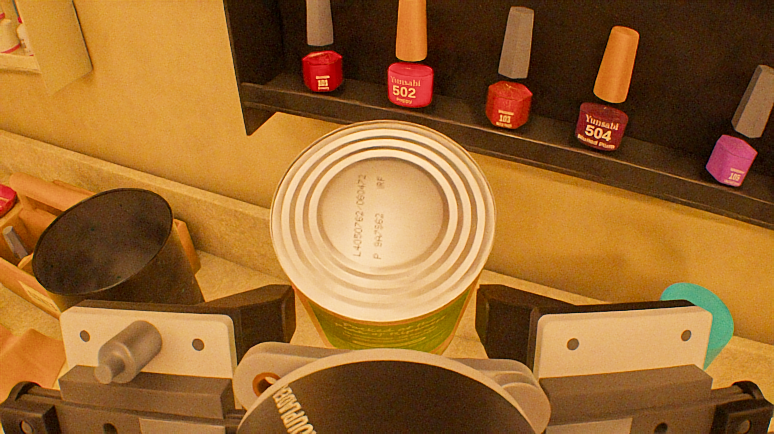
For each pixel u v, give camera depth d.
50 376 0.415
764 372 0.343
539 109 0.314
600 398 0.091
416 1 0.265
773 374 0.340
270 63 0.350
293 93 0.310
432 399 0.059
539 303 0.143
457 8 0.291
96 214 0.325
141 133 0.506
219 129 0.453
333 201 0.162
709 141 0.276
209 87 0.423
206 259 0.544
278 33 0.348
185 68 0.419
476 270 0.150
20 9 0.362
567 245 0.383
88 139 0.559
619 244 0.362
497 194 0.379
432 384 0.063
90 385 0.090
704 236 0.325
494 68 0.308
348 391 0.061
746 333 0.362
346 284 0.148
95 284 0.346
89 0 0.408
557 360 0.098
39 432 0.085
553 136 0.296
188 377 0.097
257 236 0.488
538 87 0.304
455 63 0.316
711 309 0.258
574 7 0.262
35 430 0.085
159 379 0.095
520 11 0.249
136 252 0.362
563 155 0.265
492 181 0.373
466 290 0.149
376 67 0.341
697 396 0.091
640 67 0.268
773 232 0.297
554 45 0.282
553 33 0.278
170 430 0.086
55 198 0.416
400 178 0.166
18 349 0.415
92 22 0.426
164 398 0.091
